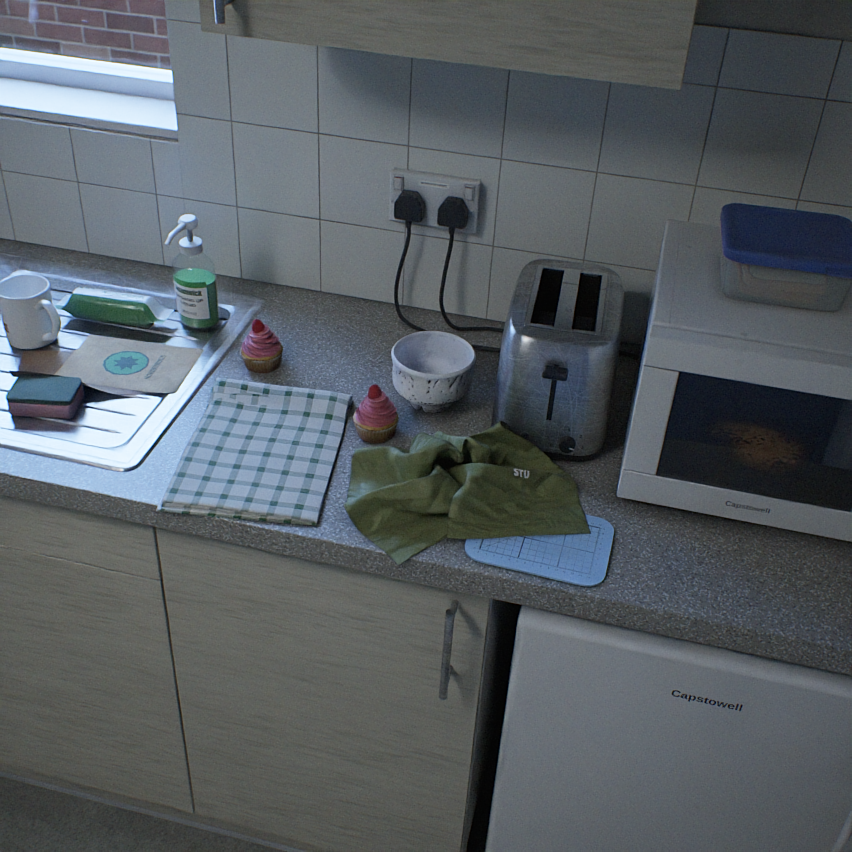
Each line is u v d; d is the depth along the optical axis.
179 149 1.757
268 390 1.557
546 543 1.336
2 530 1.535
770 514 1.355
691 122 1.525
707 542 1.358
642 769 1.420
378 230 1.751
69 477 1.404
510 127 1.596
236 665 1.580
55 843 1.955
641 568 1.312
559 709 1.393
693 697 1.319
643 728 1.374
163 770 1.794
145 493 1.385
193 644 1.577
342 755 1.643
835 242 1.323
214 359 1.649
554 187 1.632
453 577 1.307
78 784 2.015
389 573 1.331
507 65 1.241
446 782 1.616
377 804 1.695
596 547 1.335
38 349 1.663
